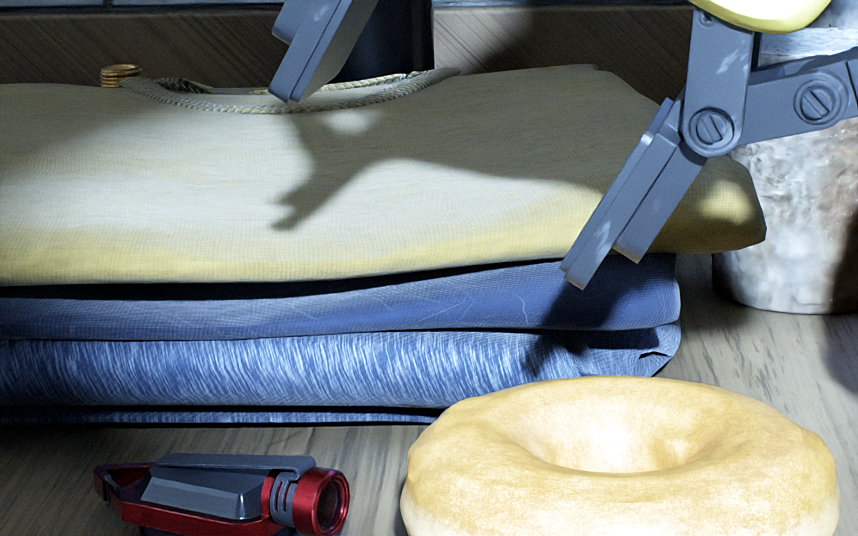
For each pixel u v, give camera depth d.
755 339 0.596
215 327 0.488
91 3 0.931
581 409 0.436
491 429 0.416
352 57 0.826
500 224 0.498
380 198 0.546
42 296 0.504
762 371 0.564
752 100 0.363
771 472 0.390
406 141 0.644
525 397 0.437
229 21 0.919
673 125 0.369
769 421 0.416
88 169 0.588
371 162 0.608
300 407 0.517
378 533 0.448
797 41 0.622
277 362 0.491
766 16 0.344
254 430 0.521
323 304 0.498
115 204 0.534
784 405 0.533
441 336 0.495
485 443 0.405
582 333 0.525
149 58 0.927
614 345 0.530
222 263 0.481
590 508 0.375
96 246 0.484
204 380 0.495
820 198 0.608
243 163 0.609
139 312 0.497
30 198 0.534
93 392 0.498
